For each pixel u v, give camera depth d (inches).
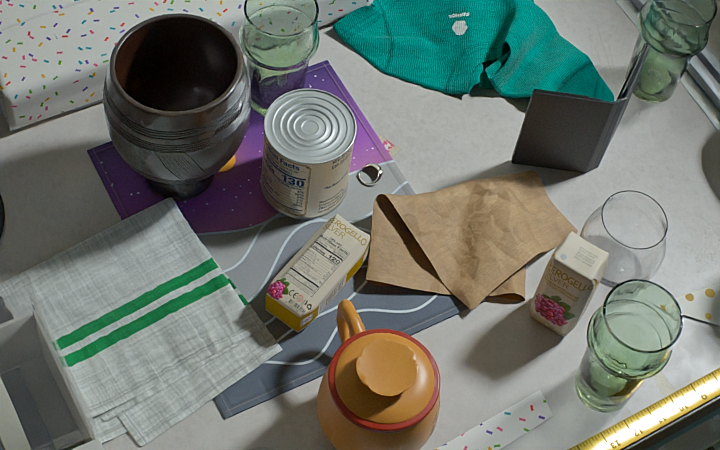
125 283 45.72
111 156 48.55
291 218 47.87
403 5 53.65
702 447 65.93
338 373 40.78
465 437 44.01
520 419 44.53
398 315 46.18
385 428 40.08
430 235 47.21
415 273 46.84
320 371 44.76
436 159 49.97
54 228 46.82
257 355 44.75
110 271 45.92
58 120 49.31
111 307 45.18
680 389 45.71
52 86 47.55
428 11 53.27
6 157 48.22
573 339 46.44
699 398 45.59
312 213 47.64
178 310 45.25
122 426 43.03
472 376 45.31
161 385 43.86
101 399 43.29
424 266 47.10
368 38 52.34
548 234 48.36
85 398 43.15
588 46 53.74
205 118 42.43
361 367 40.19
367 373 40.13
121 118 42.86
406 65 52.05
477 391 45.02
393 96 51.36
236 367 44.44
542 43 52.94
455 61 52.07
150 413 43.33
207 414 43.63
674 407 45.32
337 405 40.38
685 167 50.94
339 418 40.72
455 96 51.66
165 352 44.46
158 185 47.50
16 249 46.21
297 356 44.98
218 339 44.83
